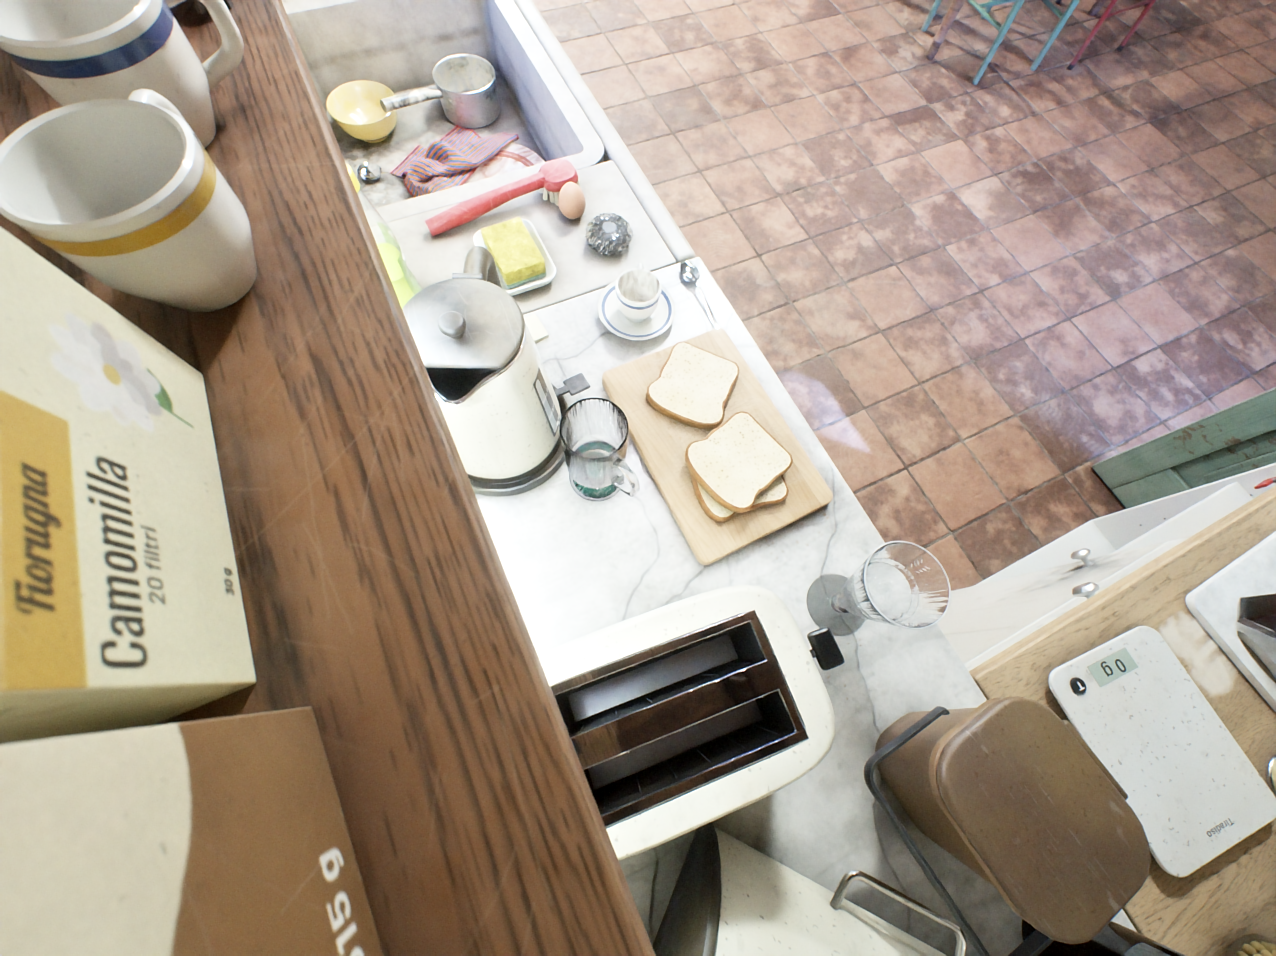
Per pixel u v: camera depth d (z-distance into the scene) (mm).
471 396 442
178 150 193
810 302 1895
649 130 2172
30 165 175
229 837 112
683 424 664
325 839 141
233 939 102
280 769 137
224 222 189
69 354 142
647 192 832
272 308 217
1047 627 634
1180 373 1888
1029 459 1715
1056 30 2353
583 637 408
